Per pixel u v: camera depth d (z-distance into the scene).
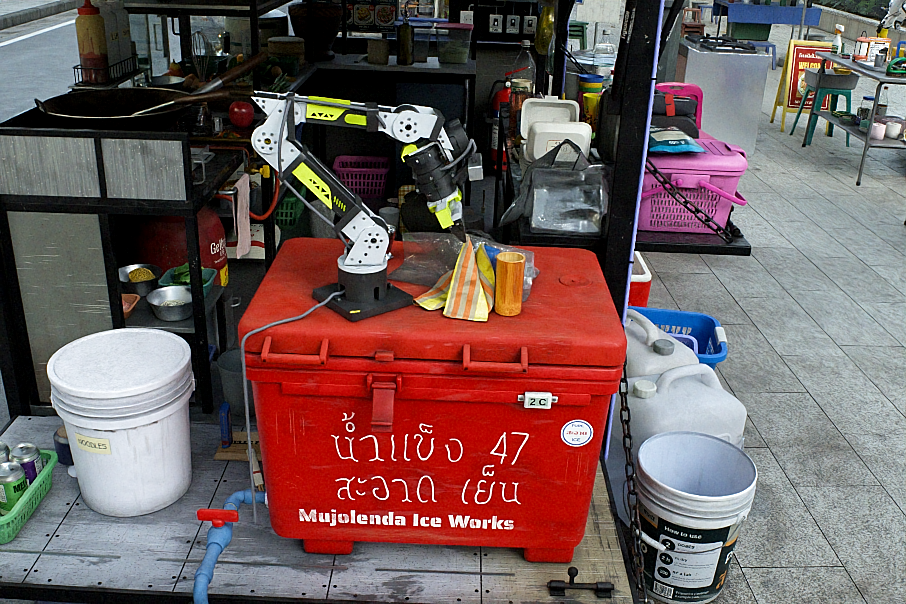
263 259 3.324
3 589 1.725
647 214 2.187
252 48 2.794
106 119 2.152
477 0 3.996
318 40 3.869
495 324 1.626
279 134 1.490
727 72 5.960
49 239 2.156
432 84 3.907
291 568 1.811
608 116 2.596
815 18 11.218
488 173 4.631
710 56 5.913
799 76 7.473
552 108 2.664
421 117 1.532
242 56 3.696
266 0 2.951
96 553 1.824
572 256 1.966
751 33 11.492
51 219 2.135
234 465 2.138
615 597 1.769
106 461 1.867
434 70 3.854
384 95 4.206
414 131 1.541
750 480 2.217
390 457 1.712
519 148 2.871
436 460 1.714
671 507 2.131
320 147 4.000
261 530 1.919
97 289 2.210
